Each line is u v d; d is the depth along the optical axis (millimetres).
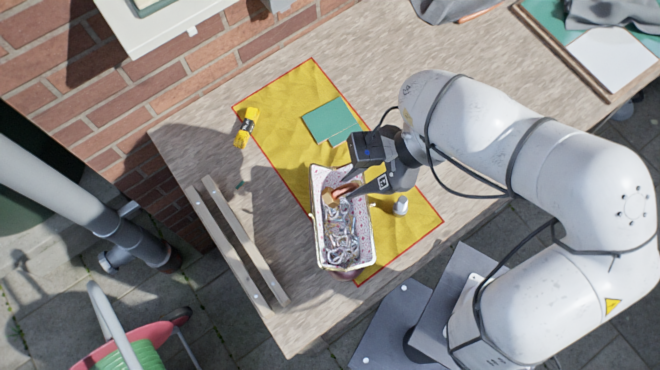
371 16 1140
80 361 1237
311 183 860
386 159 643
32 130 1260
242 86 1075
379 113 1048
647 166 1928
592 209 379
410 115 539
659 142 1964
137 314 1743
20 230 1473
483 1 1120
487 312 425
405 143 617
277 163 1007
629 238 383
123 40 625
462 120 461
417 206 971
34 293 1773
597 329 1708
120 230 1343
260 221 964
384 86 1071
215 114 1051
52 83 800
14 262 1489
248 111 1022
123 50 838
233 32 976
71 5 714
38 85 786
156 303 1756
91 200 1192
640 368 1662
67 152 1444
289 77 1081
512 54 1099
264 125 1039
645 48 1076
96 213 1218
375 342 1689
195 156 1016
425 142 564
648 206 380
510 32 1120
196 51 952
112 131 981
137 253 1509
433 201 975
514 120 461
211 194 936
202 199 955
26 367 1684
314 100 1060
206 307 1750
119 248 1507
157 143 1028
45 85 795
